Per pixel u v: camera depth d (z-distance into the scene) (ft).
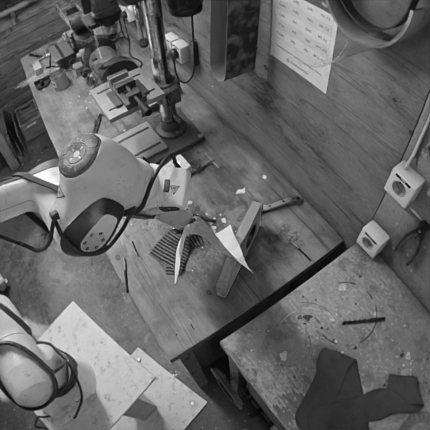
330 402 2.480
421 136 2.090
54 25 7.926
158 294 3.375
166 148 4.242
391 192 2.469
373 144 2.589
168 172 1.925
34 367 1.852
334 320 2.864
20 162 8.313
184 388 5.449
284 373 2.651
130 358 3.047
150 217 1.971
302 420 2.417
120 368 2.994
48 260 6.852
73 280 6.599
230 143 4.379
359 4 1.962
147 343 5.928
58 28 8.066
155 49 3.416
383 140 2.472
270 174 4.097
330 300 2.963
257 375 2.656
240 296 3.336
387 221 2.865
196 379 4.704
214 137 4.445
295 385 2.591
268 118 3.722
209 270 3.493
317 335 2.805
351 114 2.637
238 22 2.714
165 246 3.628
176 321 3.226
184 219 2.274
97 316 6.206
